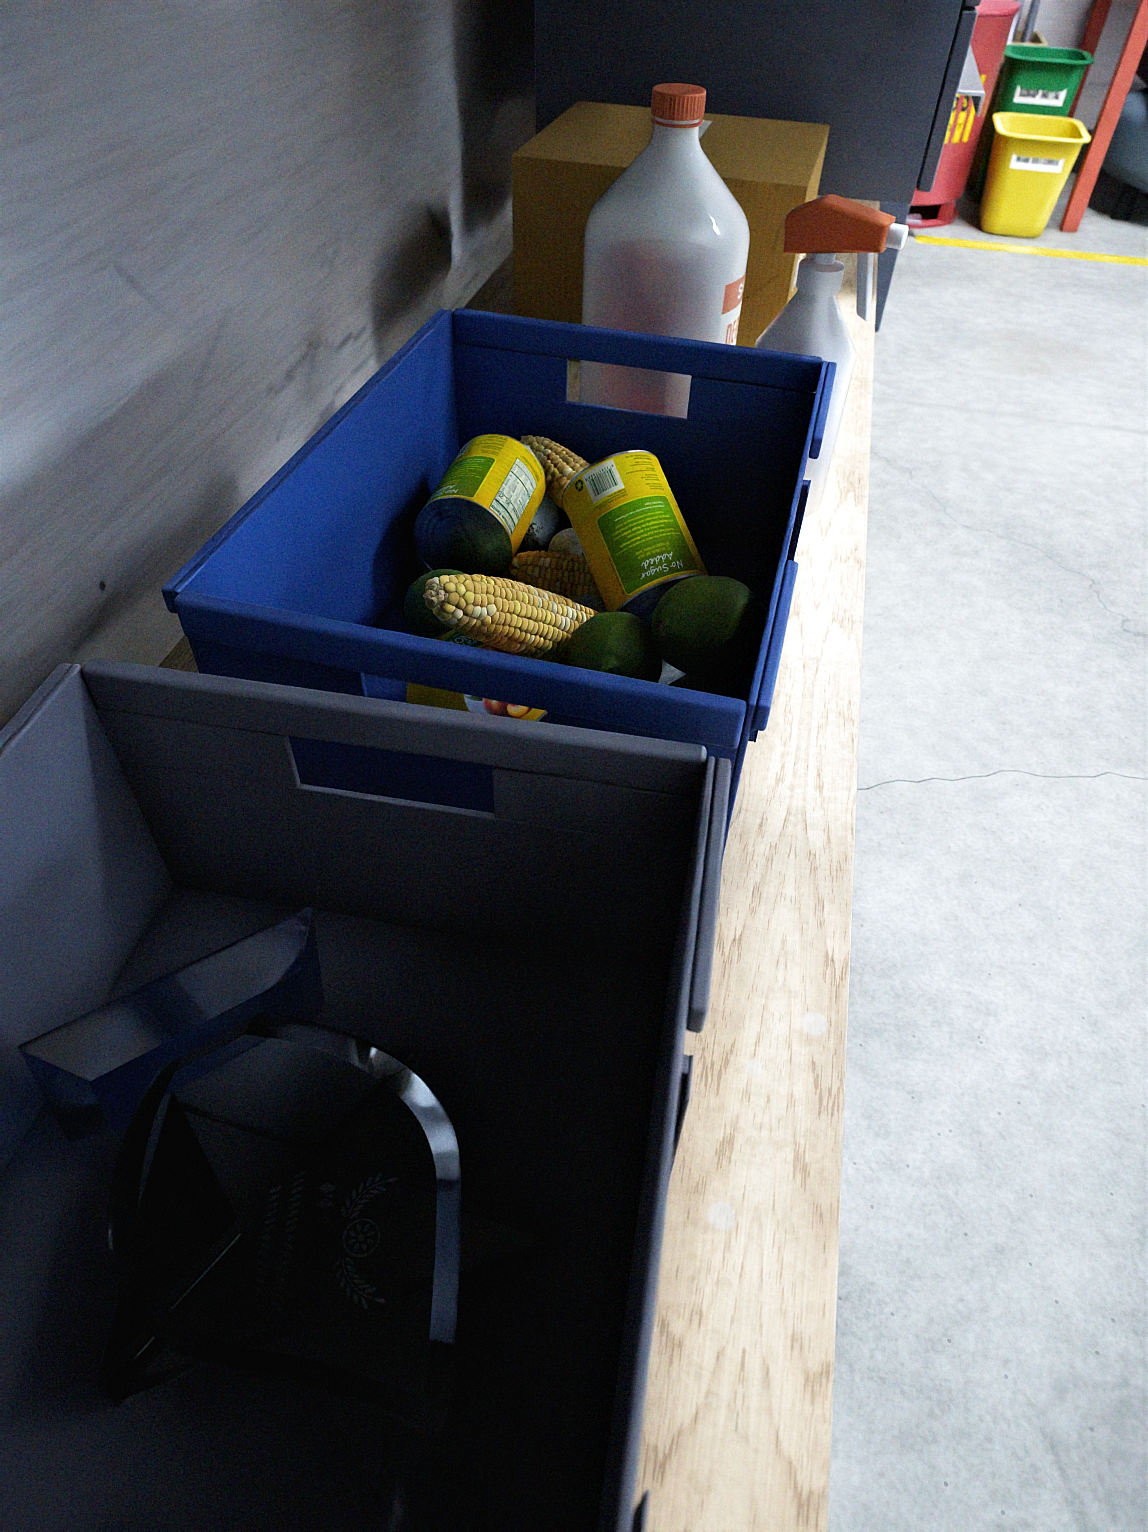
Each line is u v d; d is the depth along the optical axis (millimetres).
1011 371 1671
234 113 775
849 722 686
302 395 970
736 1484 375
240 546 535
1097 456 1461
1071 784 968
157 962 525
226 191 784
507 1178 449
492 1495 366
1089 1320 626
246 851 523
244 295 836
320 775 563
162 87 688
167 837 527
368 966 528
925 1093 732
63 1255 421
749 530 821
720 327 870
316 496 608
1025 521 1322
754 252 974
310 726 443
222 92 755
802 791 637
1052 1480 565
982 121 2123
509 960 533
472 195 1338
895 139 1139
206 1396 386
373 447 673
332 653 479
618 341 739
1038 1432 582
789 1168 462
